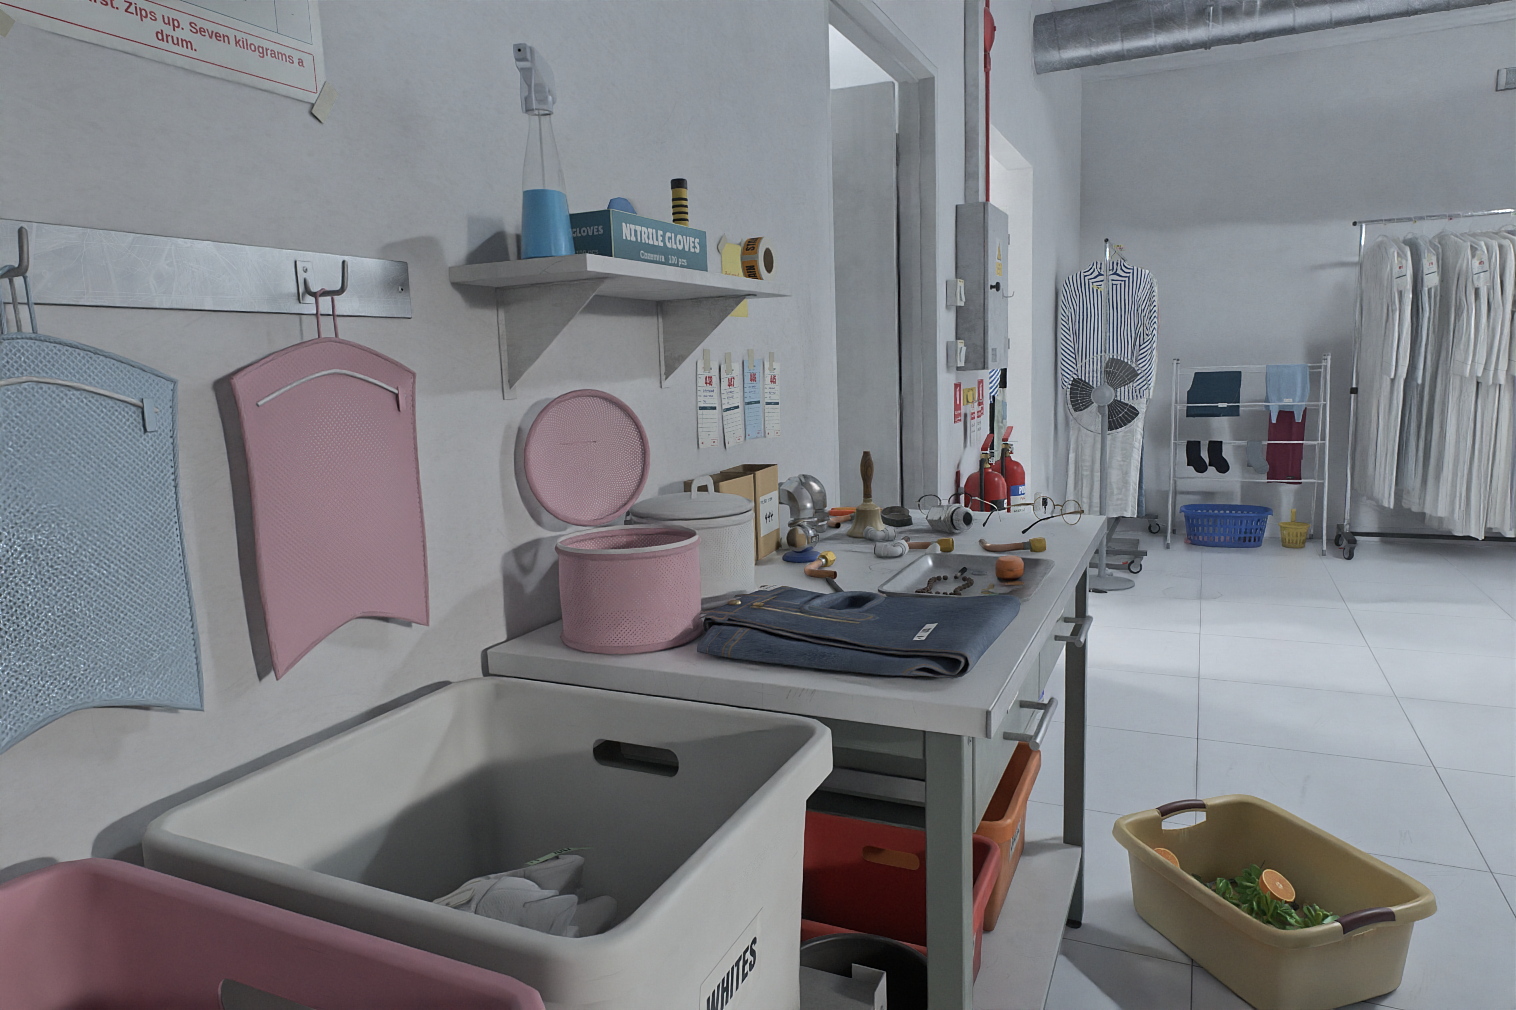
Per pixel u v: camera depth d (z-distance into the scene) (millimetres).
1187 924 1899
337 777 890
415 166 1041
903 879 1662
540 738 1031
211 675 843
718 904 709
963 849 951
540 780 1034
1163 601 4644
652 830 977
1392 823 2426
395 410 991
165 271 791
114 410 723
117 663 730
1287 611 4392
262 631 887
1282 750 2886
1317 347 5874
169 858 701
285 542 872
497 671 1148
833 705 966
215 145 832
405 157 1028
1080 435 5475
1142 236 6192
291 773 847
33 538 674
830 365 2209
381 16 993
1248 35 4199
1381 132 5582
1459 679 3435
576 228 1150
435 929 593
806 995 952
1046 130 4963
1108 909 2096
